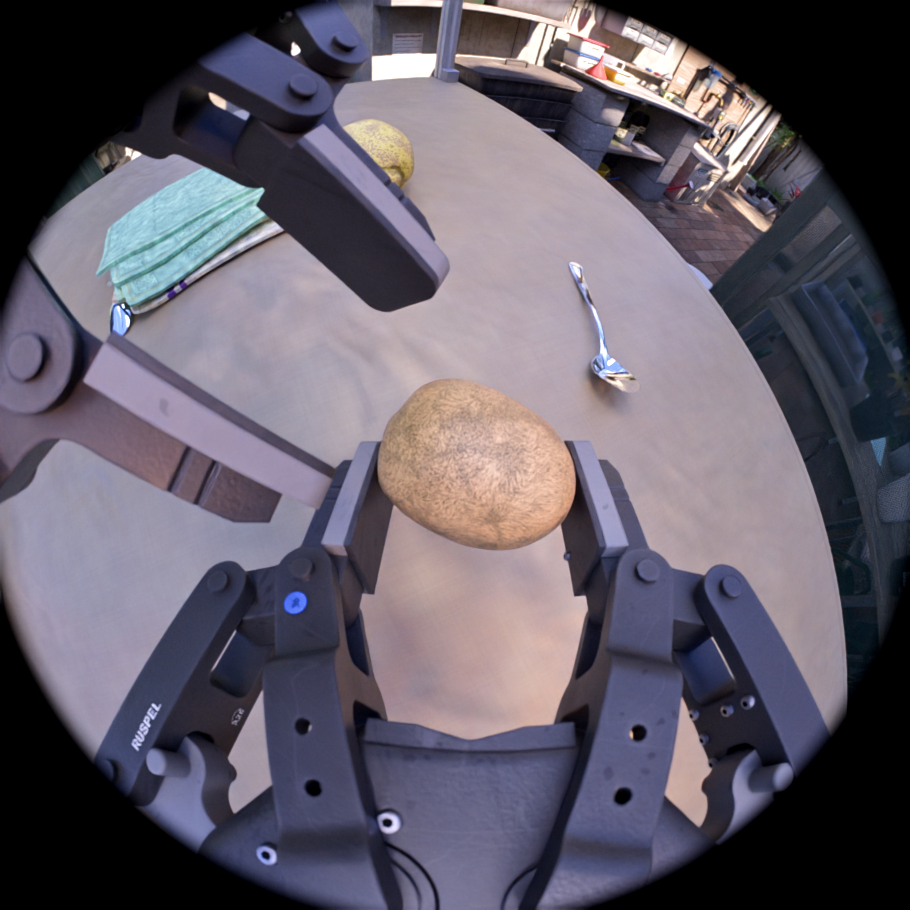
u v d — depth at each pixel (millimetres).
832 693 162
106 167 1212
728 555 194
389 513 97
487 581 174
